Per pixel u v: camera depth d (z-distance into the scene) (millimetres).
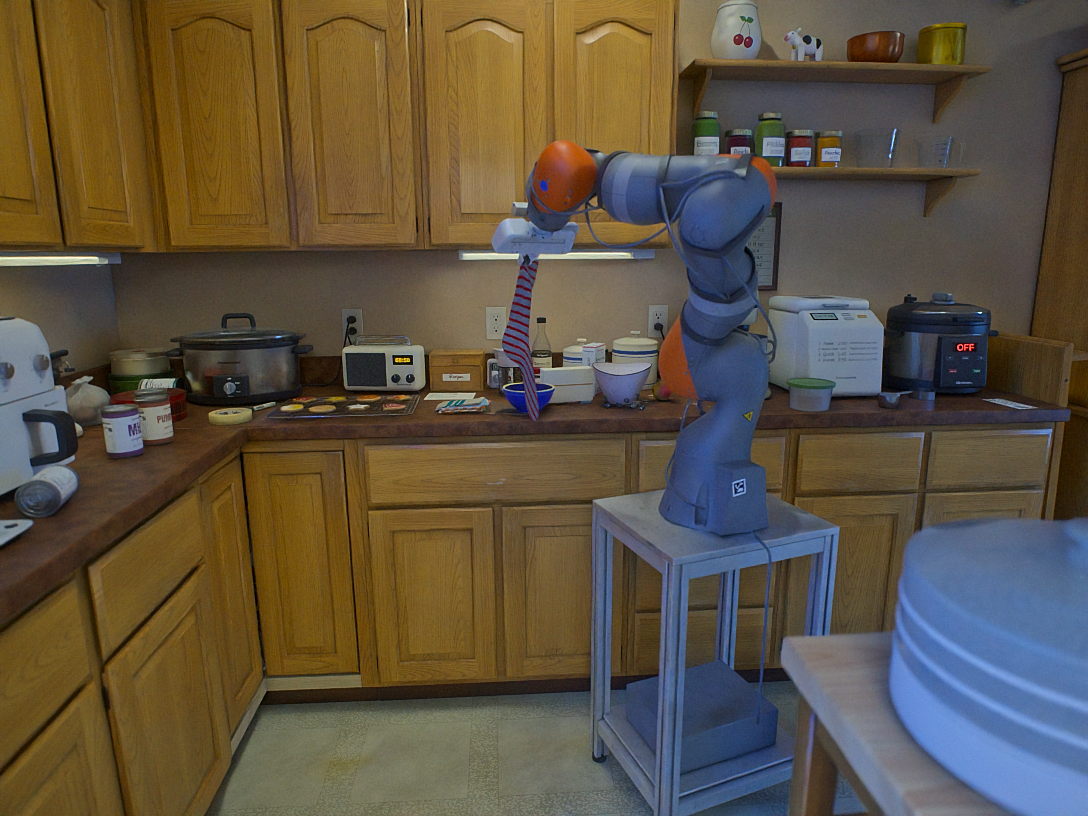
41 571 991
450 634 2011
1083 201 2323
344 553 1961
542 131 2014
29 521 1119
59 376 1690
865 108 2379
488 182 2035
